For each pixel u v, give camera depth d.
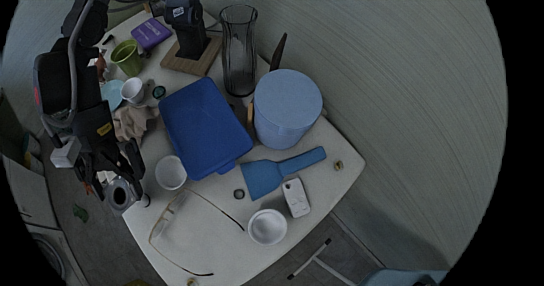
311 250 0.903
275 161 0.373
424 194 0.329
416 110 0.291
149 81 0.463
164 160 0.317
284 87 0.318
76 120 0.157
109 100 0.423
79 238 0.719
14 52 0.435
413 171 0.352
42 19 0.603
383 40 0.291
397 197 0.443
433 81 0.228
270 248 0.282
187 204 0.319
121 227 0.882
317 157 0.365
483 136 0.131
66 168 1.009
